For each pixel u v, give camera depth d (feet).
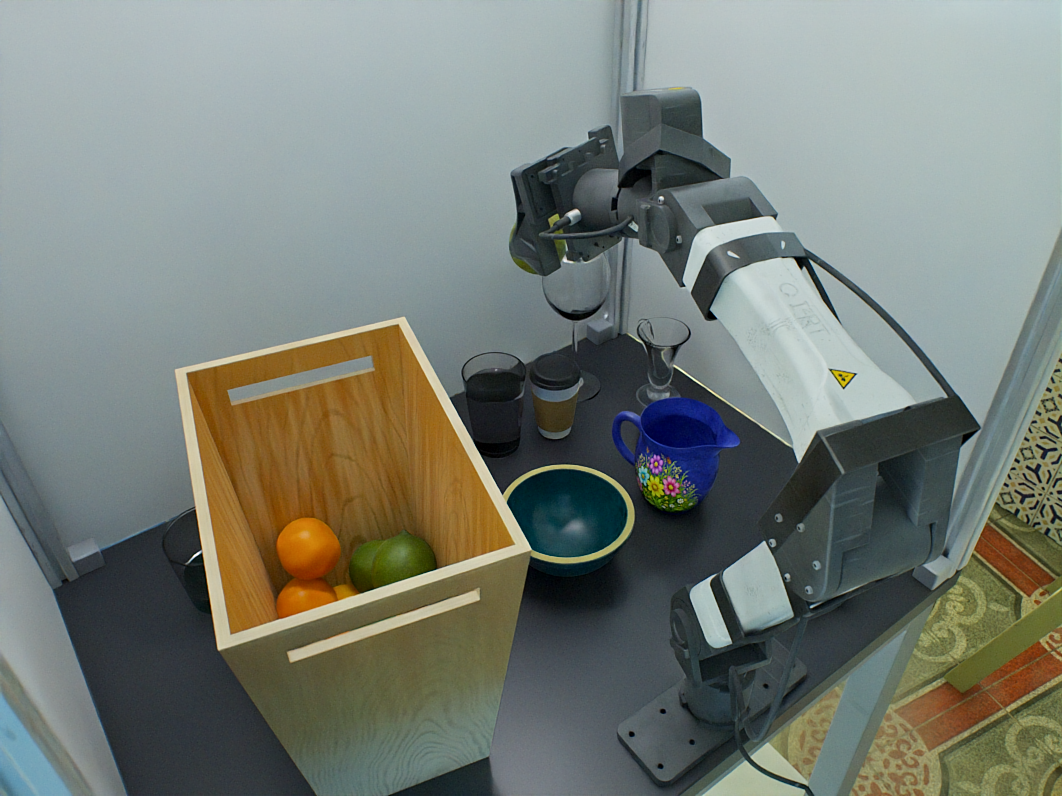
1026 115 2.427
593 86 3.630
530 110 3.499
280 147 2.950
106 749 2.581
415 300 3.640
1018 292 2.646
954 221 2.733
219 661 2.930
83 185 2.633
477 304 3.862
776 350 1.826
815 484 1.664
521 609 3.092
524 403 4.007
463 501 2.260
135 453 3.208
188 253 2.944
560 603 3.111
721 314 2.007
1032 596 6.448
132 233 2.796
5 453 2.805
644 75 3.635
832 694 5.831
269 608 2.511
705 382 4.076
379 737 2.258
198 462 2.120
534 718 2.756
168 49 2.583
